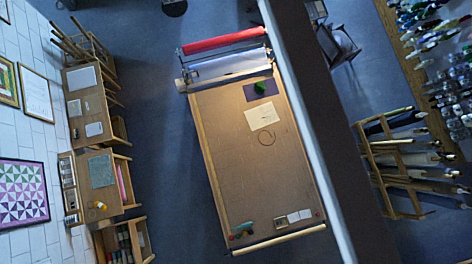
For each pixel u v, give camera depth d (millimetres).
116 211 3343
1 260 2096
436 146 3020
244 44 4798
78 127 3550
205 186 4298
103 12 4897
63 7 4878
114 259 3471
